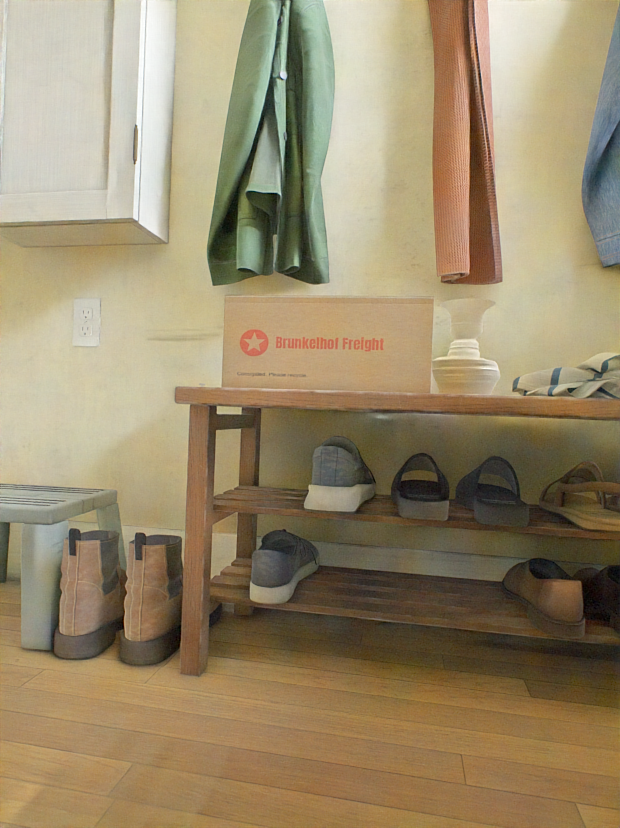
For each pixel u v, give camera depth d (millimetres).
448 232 1003
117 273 1240
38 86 1117
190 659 843
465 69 1020
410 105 1117
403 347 815
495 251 1028
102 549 912
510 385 1075
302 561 965
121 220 1081
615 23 990
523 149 1074
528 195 1071
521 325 1071
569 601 744
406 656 941
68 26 1105
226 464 1186
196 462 844
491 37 1087
